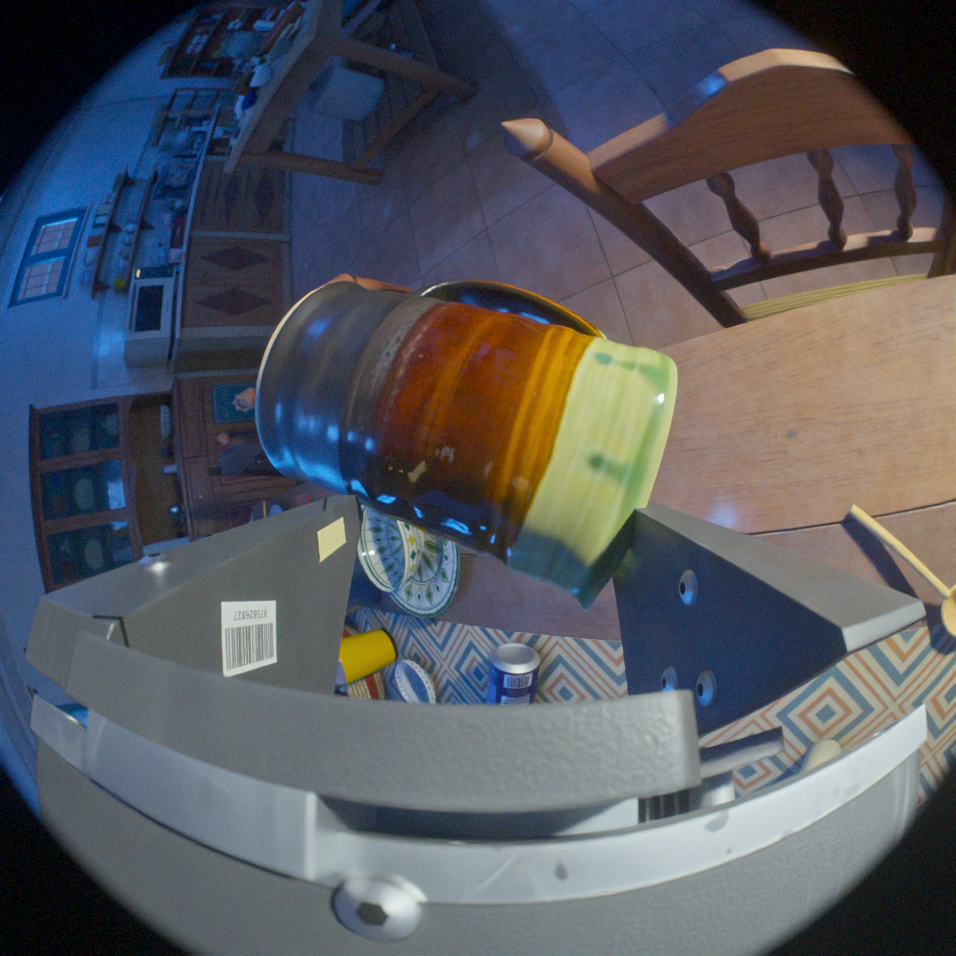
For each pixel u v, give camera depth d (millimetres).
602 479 99
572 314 162
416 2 1433
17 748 920
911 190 126
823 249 294
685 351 335
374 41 1377
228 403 2519
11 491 1581
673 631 73
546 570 112
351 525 120
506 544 112
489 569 549
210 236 2305
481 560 557
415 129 1617
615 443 98
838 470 250
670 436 358
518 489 103
